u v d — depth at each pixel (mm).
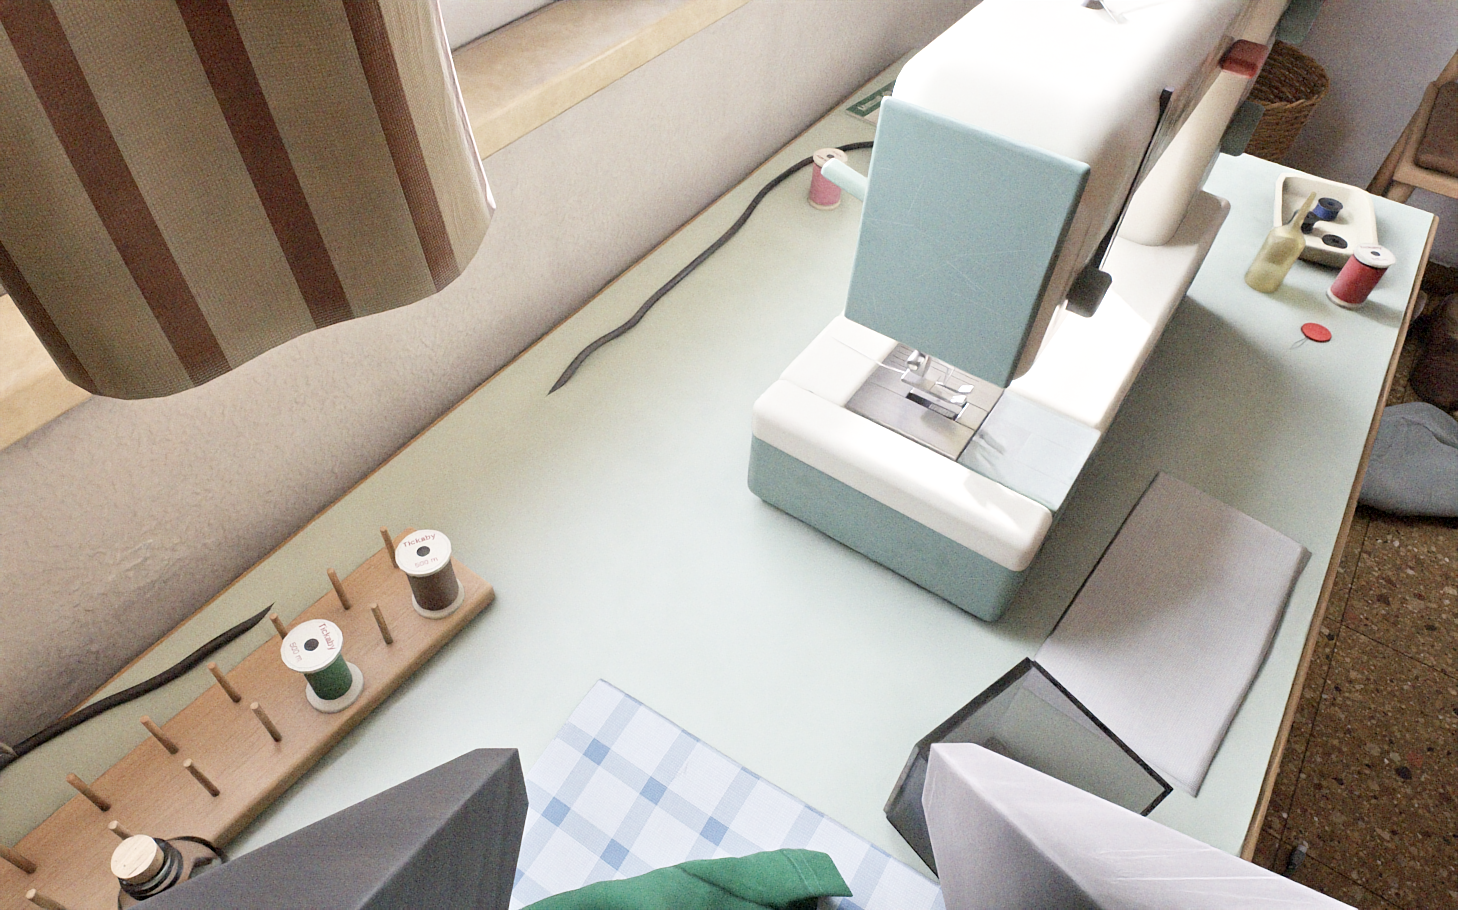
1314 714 1326
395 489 587
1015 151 350
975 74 365
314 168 297
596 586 543
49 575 460
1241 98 569
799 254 761
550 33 595
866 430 511
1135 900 63
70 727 474
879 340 561
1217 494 602
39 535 446
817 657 516
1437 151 1511
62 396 392
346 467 604
